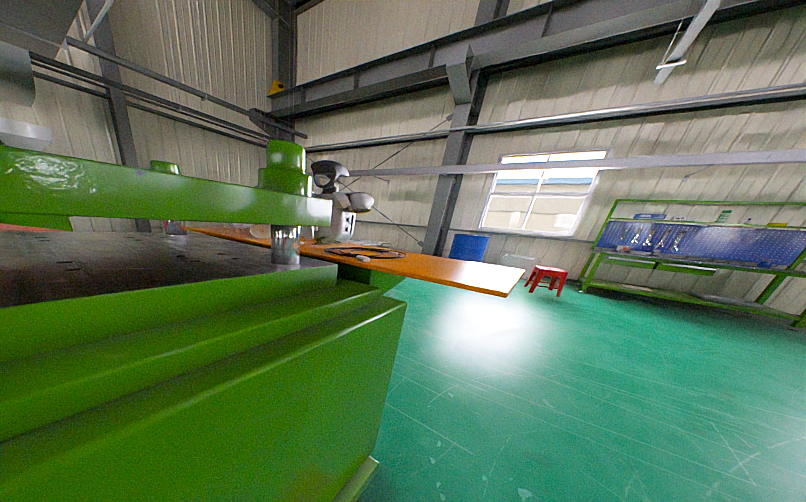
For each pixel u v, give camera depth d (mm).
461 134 3728
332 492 468
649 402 1041
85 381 153
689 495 663
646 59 2899
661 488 676
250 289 283
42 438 139
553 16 2786
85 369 160
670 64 2092
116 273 242
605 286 2930
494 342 1477
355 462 516
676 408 1017
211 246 459
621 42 2961
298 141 6304
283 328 271
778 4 2359
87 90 3644
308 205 318
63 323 174
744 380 1290
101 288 199
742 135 2660
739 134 2660
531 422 872
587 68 3178
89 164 165
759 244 2634
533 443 785
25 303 161
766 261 2544
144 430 156
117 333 201
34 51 1947
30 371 154
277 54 5363
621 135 3154
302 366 262
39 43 1837
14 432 136
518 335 1609
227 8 4657
